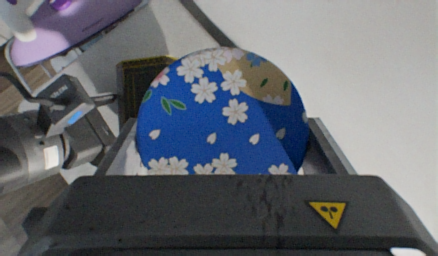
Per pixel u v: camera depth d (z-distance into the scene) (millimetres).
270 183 91
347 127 455
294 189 89
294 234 76
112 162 119
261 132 137
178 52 594
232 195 87
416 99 292
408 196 452
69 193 89
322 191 88
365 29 281
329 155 122
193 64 133
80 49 1271
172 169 139
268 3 391
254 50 545
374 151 439
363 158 487
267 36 461
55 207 90
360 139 448
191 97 135
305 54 404
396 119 340
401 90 300
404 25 244
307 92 484
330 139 134
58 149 378
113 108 580
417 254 76
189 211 83
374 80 323
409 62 266
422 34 236
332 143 130
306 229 77
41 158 363
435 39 231
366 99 361
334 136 521
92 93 588
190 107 135
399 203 87
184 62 133
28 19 539
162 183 91
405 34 249
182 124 136
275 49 470
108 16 602
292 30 389
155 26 606
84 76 595
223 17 559
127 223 80
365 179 92
